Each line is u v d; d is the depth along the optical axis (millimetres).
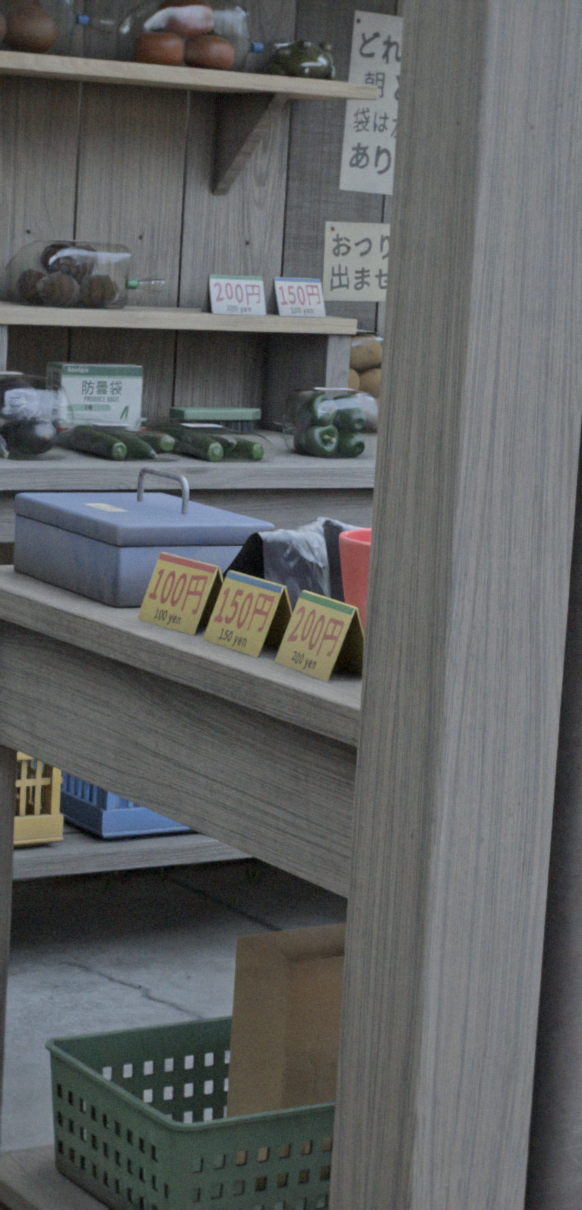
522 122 1571
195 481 3549
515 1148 1688
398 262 1630
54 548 2399
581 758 1673
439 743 1610
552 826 1692
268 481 3610
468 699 1614
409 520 1628
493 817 1638
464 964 1644
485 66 1553
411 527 1627
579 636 1668
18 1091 3262
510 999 1667
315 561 2227
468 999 1649
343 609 2020
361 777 1680
